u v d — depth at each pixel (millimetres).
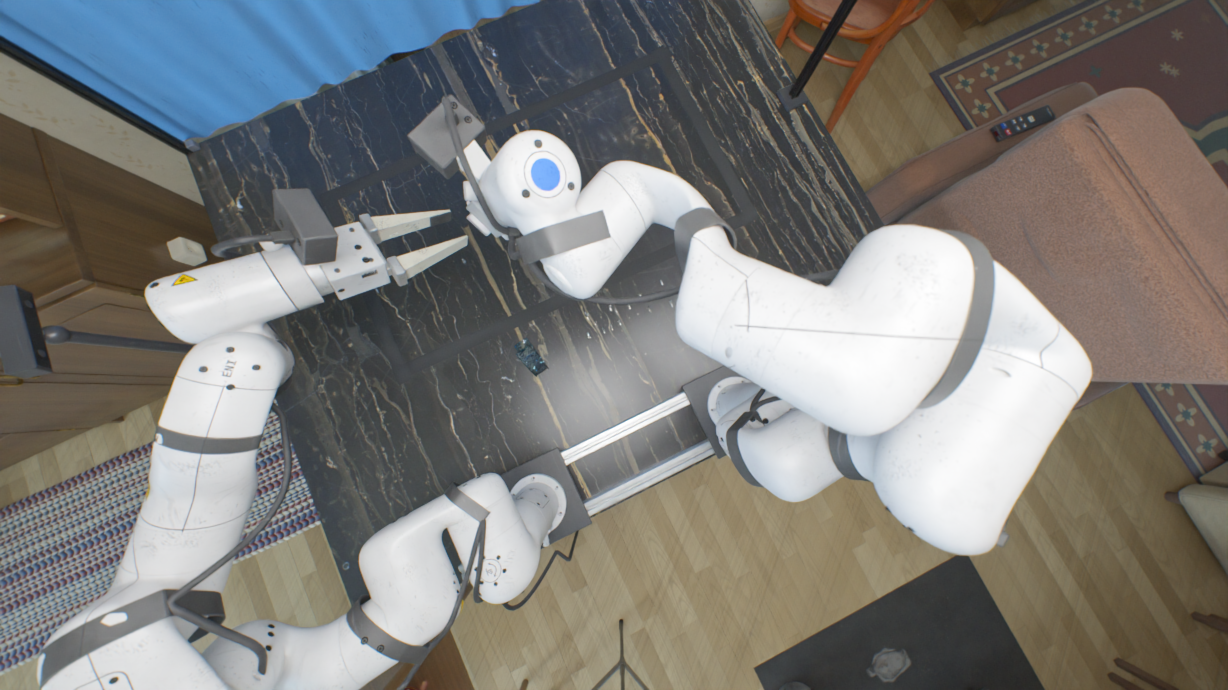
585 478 863
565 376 892
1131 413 1627
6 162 874
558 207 330
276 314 443
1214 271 622
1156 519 1573
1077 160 689
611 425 878
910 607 1525
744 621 1518
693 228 300
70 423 1407
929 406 256
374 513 852
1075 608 1528
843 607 1526
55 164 964
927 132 1789
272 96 957
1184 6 1873
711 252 287
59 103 944
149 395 1475
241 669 390
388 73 990
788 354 244
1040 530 1565
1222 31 1856
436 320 908
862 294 237
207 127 952
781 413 538
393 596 468
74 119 984
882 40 1337
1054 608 1528
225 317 408
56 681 307
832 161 963
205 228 1316
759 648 1505
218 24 786
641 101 982
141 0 707
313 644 449
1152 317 690
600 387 889
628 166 357
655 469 837
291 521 1556
